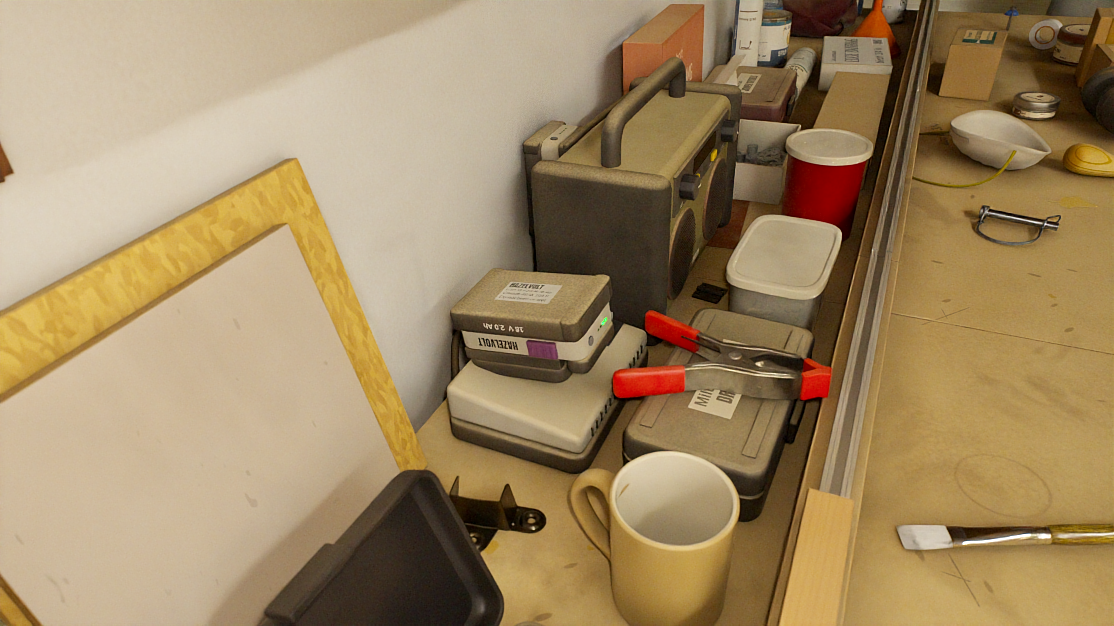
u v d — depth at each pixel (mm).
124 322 393
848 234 912
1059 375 687
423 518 447
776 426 569
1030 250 875
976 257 868
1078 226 918
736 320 688
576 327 572
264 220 480
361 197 592
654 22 990
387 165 615
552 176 688
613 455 627
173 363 413
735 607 503
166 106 420
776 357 610
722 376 593
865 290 693
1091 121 1203
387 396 581
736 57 1075
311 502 498
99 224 398
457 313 615
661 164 699
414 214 664
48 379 357
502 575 533
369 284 624
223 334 440
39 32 352
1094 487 576
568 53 892
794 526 482
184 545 418
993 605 496
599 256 711
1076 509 559
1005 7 2258
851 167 850
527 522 568
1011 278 827
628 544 447
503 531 565
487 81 734
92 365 375
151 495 401
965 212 962
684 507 514
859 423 546
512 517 571
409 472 430
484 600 475
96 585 376
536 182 698
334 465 516
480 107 731
